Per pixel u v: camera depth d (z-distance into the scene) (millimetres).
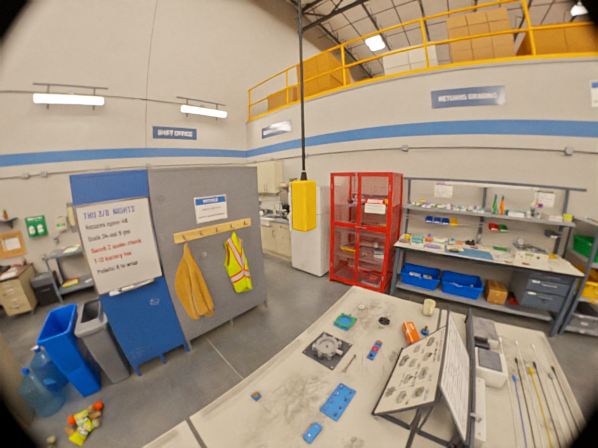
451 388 439
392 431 502
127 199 1247
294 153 4388
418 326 1075
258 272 2466
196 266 1672
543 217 1620
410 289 2636
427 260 2919
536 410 377
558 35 1184
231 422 561
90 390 968
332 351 926
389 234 2574
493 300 1900
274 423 573
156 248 1469
